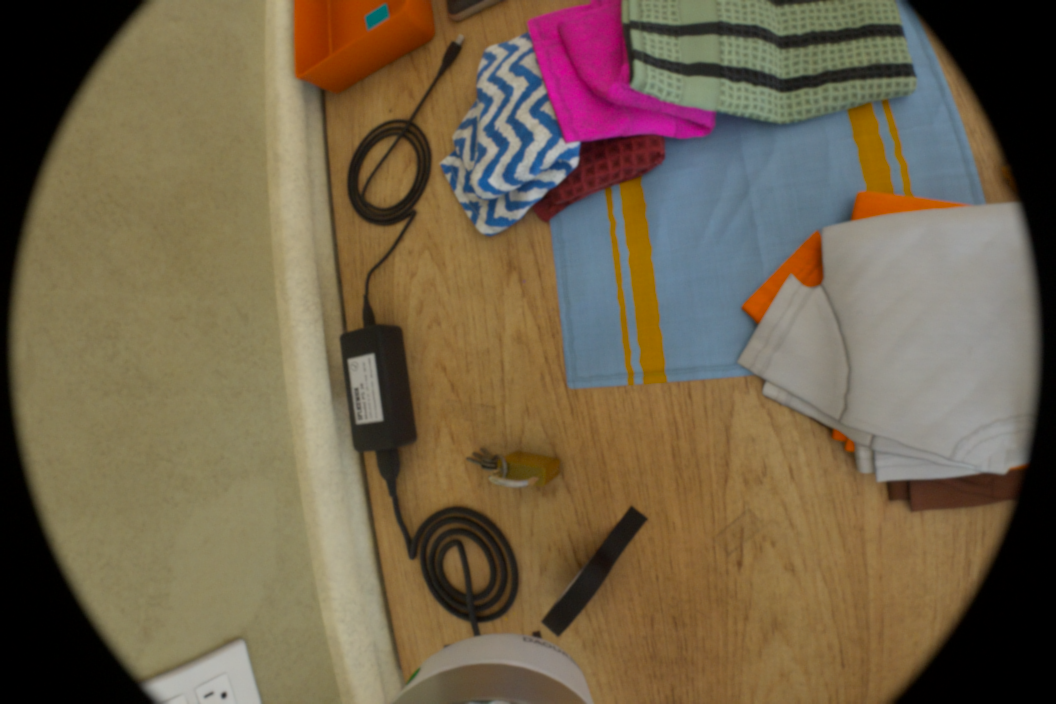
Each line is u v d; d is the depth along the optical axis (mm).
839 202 268
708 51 267
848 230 248
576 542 342
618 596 328
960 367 217
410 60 417
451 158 390
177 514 299
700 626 302
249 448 363
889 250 234
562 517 347
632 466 325
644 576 320
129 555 262
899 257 232
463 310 388
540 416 356
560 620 281
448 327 394
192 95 357
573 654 342
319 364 413
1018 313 201
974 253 213
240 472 351
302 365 402
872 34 244
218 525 325
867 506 260
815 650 269
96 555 241
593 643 335
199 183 357
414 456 409
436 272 400
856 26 249
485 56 351
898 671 243
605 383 333
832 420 263
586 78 287
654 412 319
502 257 372
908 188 251
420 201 408
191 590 294
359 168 439
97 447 259
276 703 325
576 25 297
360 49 396
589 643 336
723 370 299
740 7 266
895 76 237
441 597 392
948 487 236
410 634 411
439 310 398
